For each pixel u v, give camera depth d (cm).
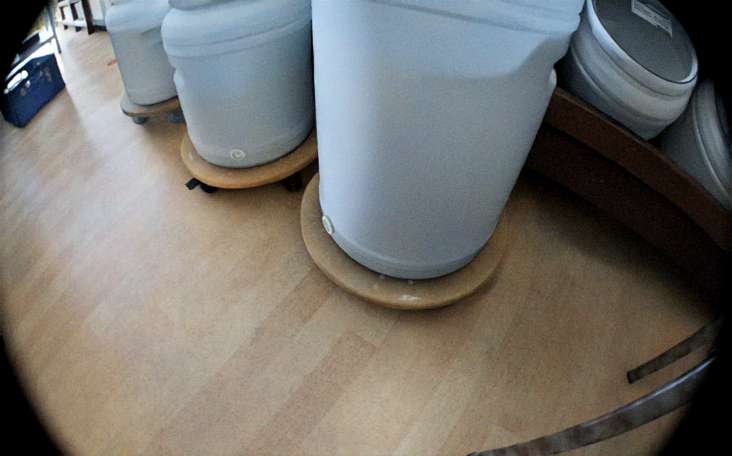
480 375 55.4
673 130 49.4
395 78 29.7
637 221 55.4
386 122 33.9
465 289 55.0
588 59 44.8
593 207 82.4
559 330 60.3
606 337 58.4
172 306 61.0
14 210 73.7
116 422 43.7
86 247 67.7
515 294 65.8
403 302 53.4
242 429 47.8
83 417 42.1
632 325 59.5
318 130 46.2
